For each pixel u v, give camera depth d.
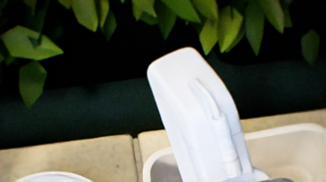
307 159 0.988
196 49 1.574
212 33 1.281
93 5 1.240
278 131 0.938
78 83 1.625
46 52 1.207
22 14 1.256
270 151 0.969
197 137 0.589
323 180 0.968
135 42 1.513
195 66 0.610
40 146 1.028
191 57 0.619
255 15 1.233
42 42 1.204
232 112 0.589
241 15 1.247
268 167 1.002
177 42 1.532
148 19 1.320
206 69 0.605
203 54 1.609
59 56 1.522
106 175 1.014
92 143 1.028
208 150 0.597
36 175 0.952
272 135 0.938
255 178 0.630
